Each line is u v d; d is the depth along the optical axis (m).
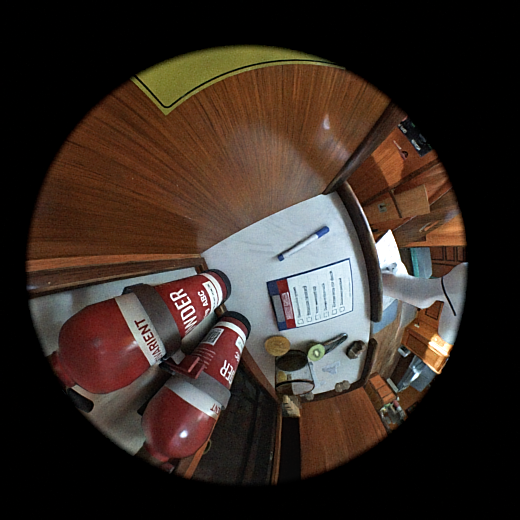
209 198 0.094
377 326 0.729
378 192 0.305
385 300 0.247
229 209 0.132
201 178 0.065
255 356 0.263
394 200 0.233
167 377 0.080
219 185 0.081
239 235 0.231
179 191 0.066
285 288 0.213
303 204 0.184
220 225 0.168
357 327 0.170
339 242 0.172
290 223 0.198
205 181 0.070
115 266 0.066
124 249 0.081
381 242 0.239
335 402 0.142
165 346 0.059
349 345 0.178
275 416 0.182
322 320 0.195
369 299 0.157
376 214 0.435
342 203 0.157
